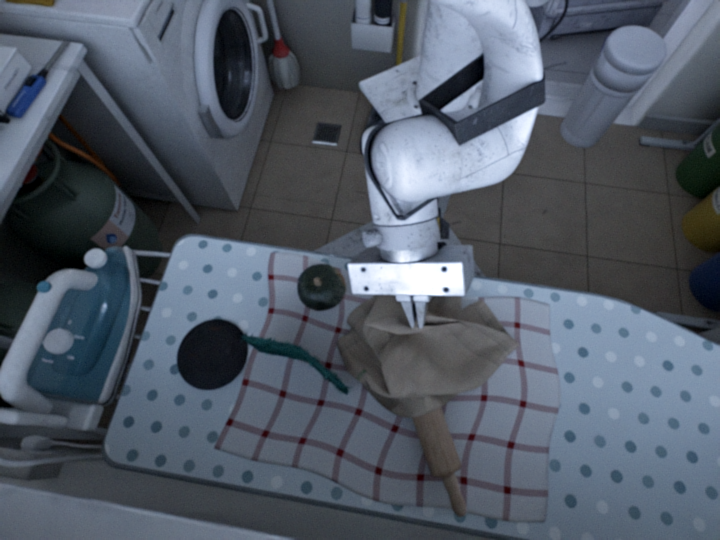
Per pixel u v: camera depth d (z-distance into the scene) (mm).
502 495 570
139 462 588
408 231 466
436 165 372
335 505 568
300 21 1678
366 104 1938
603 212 1726
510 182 1781
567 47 2061
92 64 1091
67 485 761
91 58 1072
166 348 646
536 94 365
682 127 1840
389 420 606
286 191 1770
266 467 584
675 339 647
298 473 582
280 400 617
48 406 565
